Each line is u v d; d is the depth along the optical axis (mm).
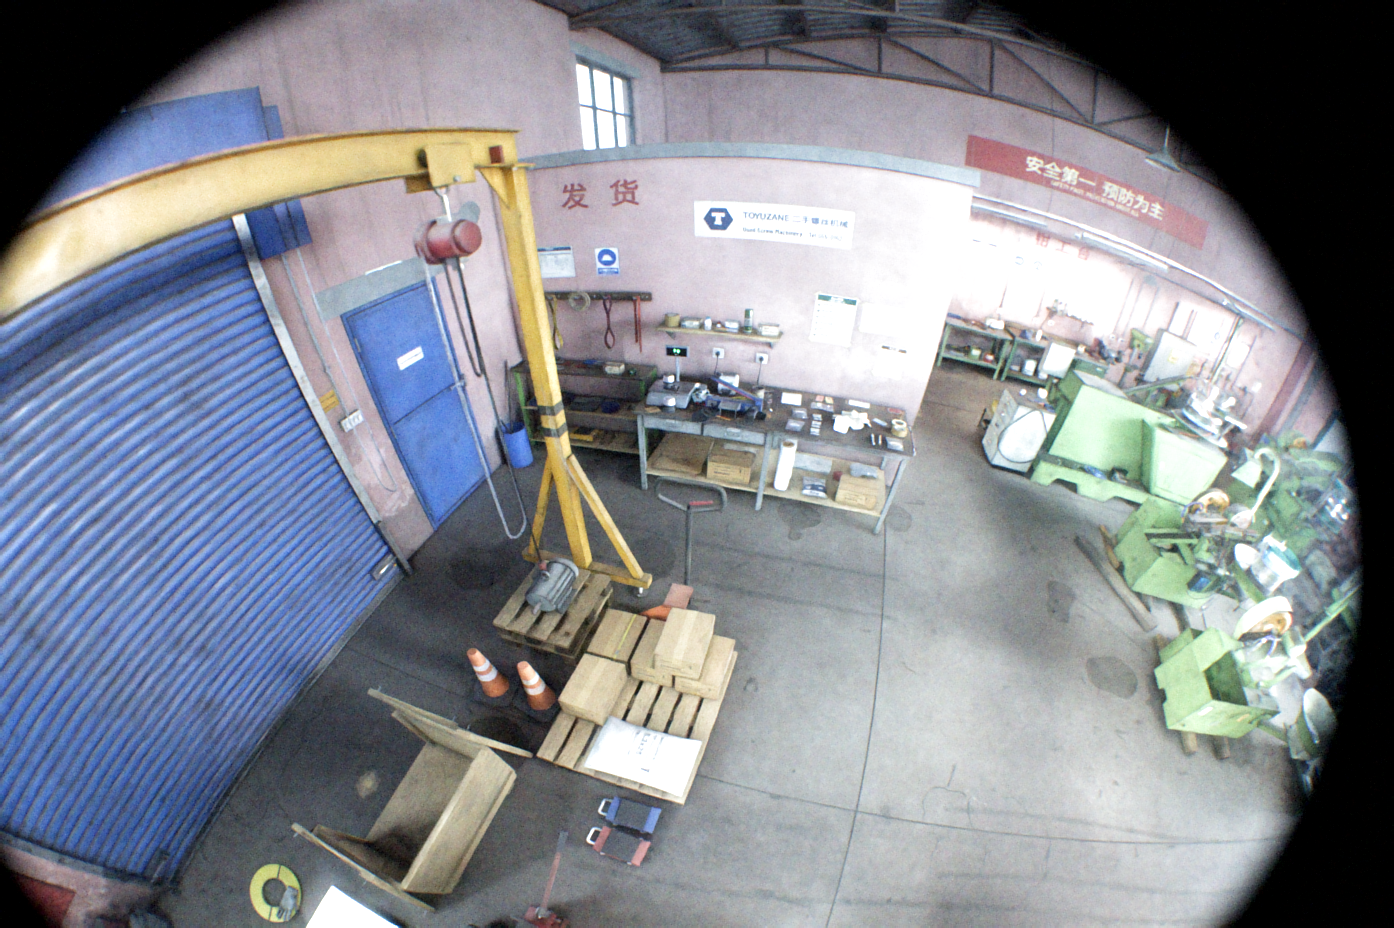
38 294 324
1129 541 2927
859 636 2887
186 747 1867
